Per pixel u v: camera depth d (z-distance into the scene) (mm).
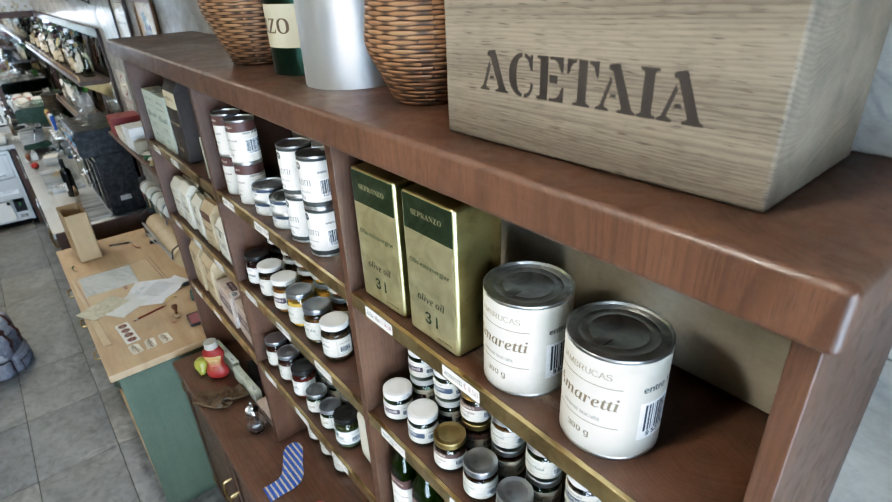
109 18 3200
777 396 436
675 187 490
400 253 905
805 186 490
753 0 396
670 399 764
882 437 646
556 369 769
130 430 3368
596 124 529
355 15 906
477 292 832
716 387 781
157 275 3201
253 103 1028
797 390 422
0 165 5932
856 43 451
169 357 2547
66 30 3972
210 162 1536
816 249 388
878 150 560
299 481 1870
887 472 655
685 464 666
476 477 951
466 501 983
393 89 832
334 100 887
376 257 962
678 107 463
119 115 3205
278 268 1581
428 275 845
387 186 857
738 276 397
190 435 2768
